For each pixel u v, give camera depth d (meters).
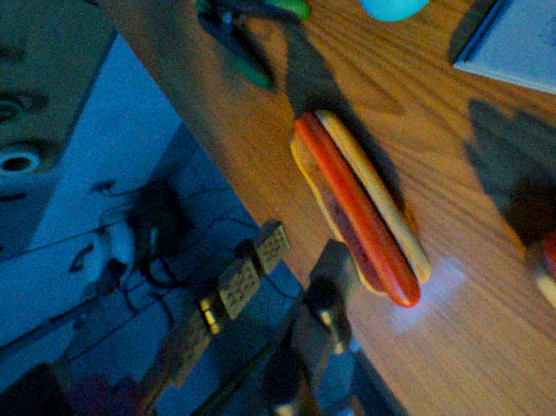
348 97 0.183
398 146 0.159
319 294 0.081
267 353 0.981
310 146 0.155
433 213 0.143
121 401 0.066
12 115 0.765
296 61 0.214
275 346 0.072
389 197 0.137
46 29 0.721
